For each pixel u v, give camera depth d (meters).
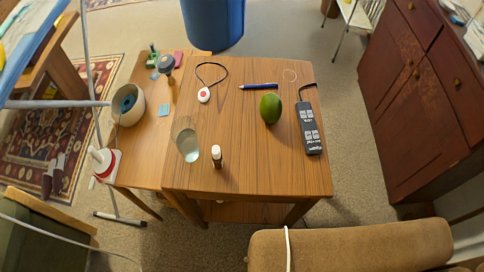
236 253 0.973
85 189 1.092
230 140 0.562
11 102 0.382
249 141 0.561
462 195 0.763
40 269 0.528
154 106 0.665
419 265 0.367
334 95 1.421
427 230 0.395
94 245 0.904
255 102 0.620
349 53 1.643
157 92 0.692
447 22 0.585
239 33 1.601
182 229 1.020
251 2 1.954
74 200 1.057
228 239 1.003
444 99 0.641
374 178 1.136
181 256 0.960
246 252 0.975
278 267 0.383
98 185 1.108
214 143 0.558
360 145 1.239
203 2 1.265
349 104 1.387
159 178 0.554
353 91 1.445
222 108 0.609
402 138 0.919
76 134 1.261
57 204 1.036
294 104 0.618
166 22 1.816
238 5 1.393
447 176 0.670
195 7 1.307
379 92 1.137
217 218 0.889
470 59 0.493
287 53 1.607
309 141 0.540
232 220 0.886
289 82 0.658
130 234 0.995
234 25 1.489
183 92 0.638
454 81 0.567
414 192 0.827
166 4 1.971
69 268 0.681
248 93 0.635
